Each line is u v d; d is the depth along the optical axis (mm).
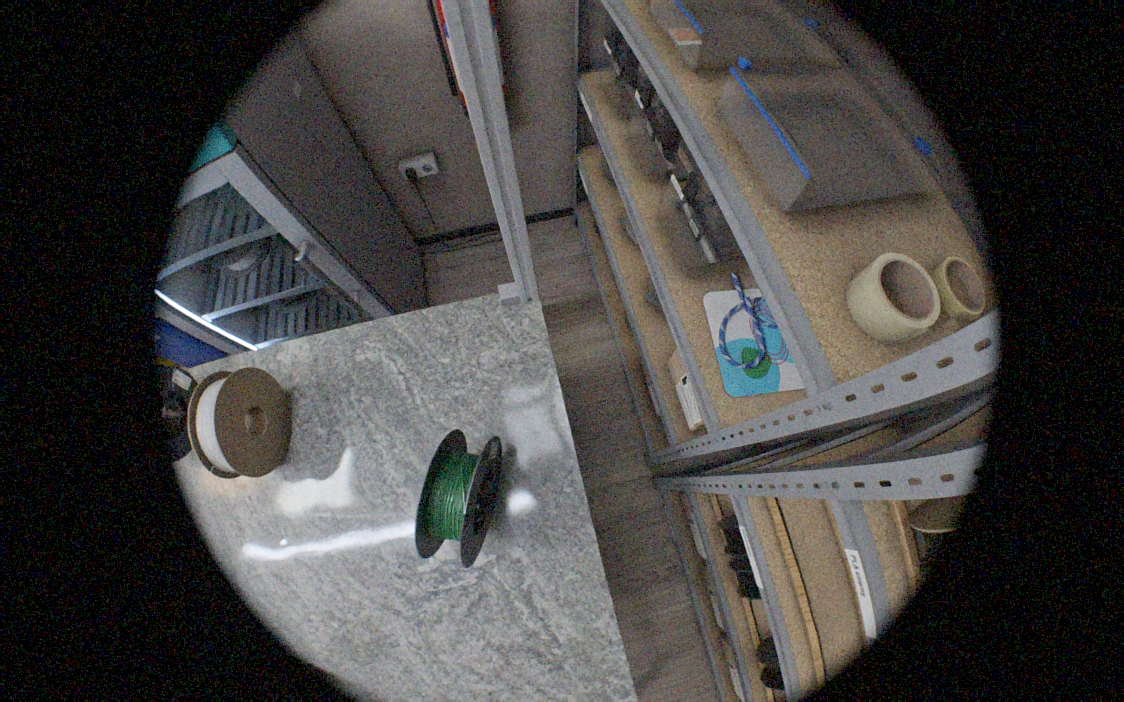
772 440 1312
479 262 1748
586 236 1663
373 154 1253
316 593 584
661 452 1178
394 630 570
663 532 1339
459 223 1710
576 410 1500
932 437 422
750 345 793
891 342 414
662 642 1200
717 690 1058
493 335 770
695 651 1187
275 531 619
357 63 951
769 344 795
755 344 794
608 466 1424
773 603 614
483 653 563
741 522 687
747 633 853
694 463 1430
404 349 756
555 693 541
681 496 1261
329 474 663
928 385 267
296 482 655
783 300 439
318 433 690
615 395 1525
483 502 587
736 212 492
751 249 482
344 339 763
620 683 548
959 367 235
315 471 664
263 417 624
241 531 614
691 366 778
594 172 1387
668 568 1293
